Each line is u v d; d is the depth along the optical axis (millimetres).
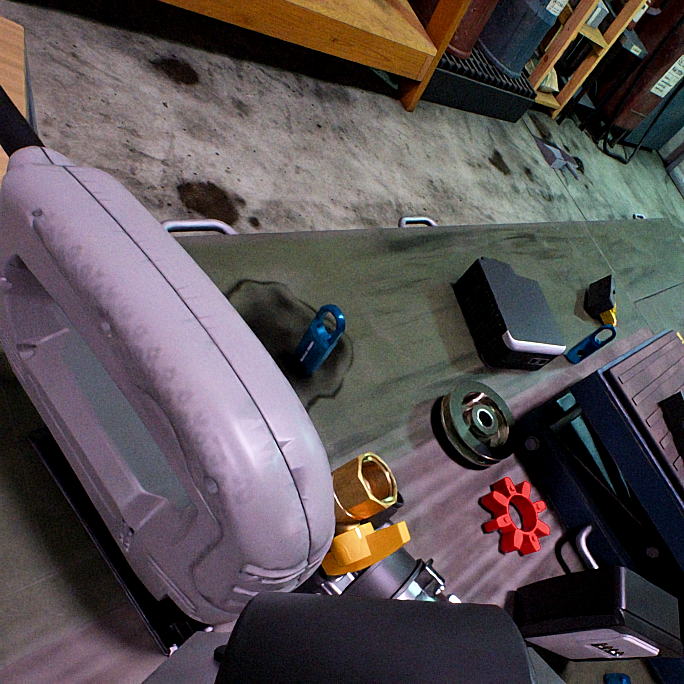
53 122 942
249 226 1134
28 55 966
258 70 1373
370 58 1508
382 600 76
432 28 1614
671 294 1040
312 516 152
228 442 134
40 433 264
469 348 530
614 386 414
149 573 215
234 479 135
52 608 241
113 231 149
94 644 245
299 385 379
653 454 416
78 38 1051
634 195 3213
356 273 468
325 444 373
